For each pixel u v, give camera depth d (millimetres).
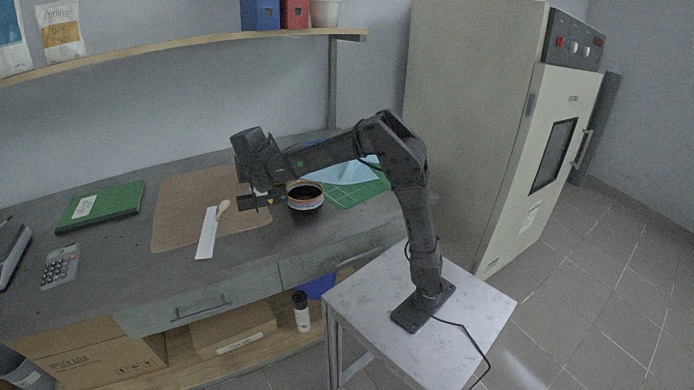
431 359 527
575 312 1375
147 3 757
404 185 465
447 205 1361
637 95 2036
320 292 1289
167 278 571
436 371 503
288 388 1089
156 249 639
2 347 719
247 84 1104
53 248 595
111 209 747
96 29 704
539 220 1500
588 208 2328
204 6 866
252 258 649
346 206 836
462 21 988
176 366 956
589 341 1198
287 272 762
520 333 1304
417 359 528
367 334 581
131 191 839
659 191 2032
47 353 620
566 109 1008
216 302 682
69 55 540
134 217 747
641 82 1965
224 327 1034
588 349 1158
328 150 501
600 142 2518
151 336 903
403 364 519
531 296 1511
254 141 571
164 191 867
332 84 1238
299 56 1156
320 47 1181
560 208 2323
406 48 1401
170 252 642
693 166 1697
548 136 1014
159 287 547
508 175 1015
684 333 1096
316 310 1271
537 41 761
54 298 466
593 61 1028
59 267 527
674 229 1932
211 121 1100
